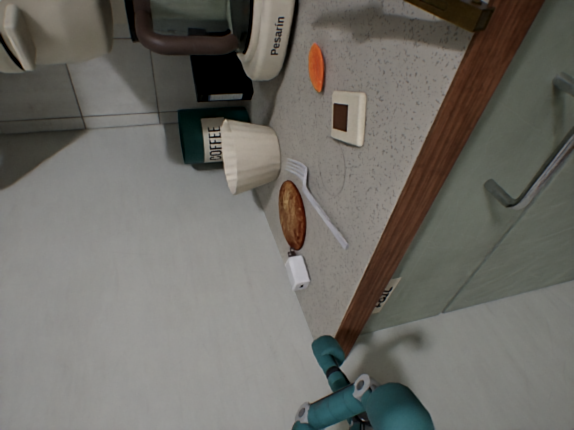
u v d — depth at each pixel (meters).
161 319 0.494
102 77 0.697
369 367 0.482
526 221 0.409
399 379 0.476
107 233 0.582
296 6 0.389
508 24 0.184
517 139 0.297
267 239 0.613
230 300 0.527
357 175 0.320
